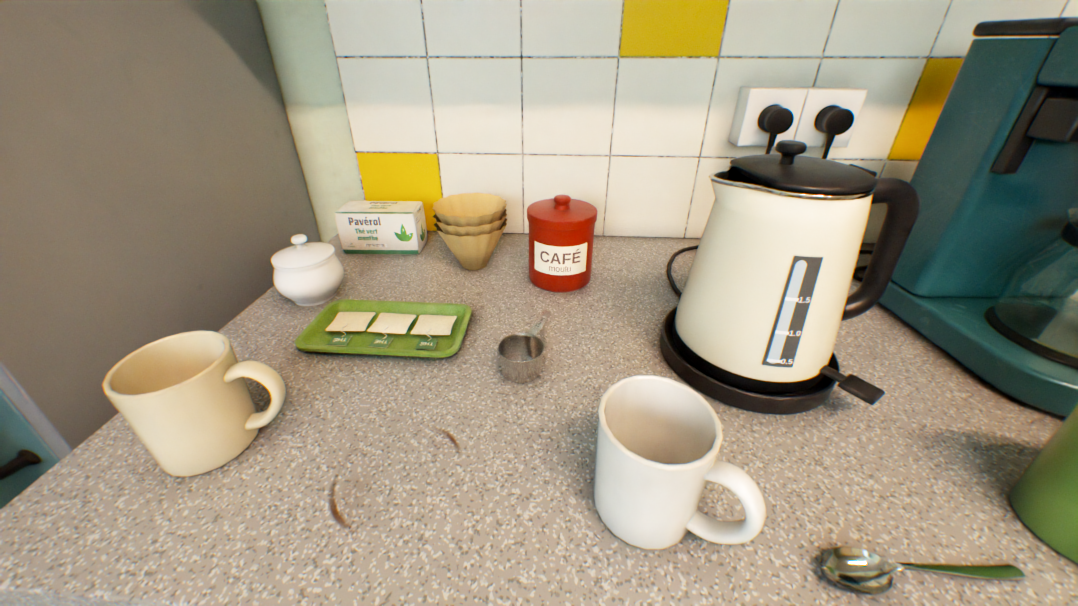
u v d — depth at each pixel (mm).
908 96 636
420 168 746
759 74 636
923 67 618
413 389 437
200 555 295
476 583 279
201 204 556
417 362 474
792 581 280
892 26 595
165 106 501
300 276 541
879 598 271
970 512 321
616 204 752
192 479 346
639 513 277
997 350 427
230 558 293
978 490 337
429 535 306
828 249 347
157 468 355
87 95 419
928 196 498
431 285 626
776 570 286
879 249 424
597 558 293
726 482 252
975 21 585
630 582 279
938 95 633
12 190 364
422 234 732
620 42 631
